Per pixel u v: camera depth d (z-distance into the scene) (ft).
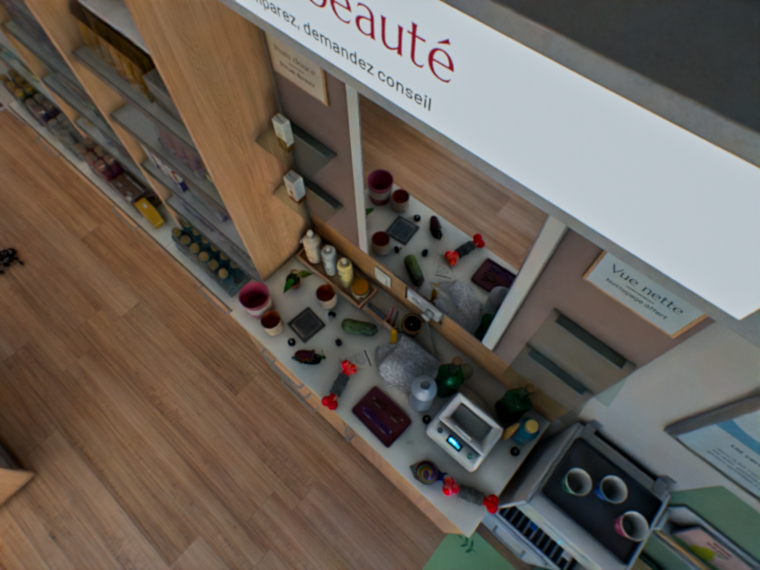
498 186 3.376
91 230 10.681
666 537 5.251
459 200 3.816
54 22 5.259
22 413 8.934
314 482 8.355
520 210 3.392
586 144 1.941
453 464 5.694
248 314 6.565
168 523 8.103
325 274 6.802
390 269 5.795
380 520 8.087
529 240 3.557
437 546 7.913
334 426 8.228
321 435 8.699
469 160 2.509
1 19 7.102
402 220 4.711
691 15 1.741
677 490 4.946
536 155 2.162
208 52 3.883
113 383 9.160
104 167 8.667
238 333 9.578
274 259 6.630
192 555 7.894
